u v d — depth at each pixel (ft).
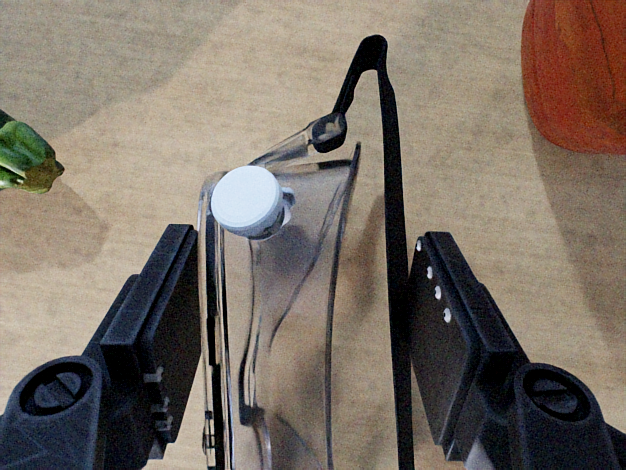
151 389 0.233
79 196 0.505
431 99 0.505
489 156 0.502
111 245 0.503
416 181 0.502
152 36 0.512
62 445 0.171
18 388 0.193
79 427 0.178
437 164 0.502
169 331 0.248
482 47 0.507
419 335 0.316
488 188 0.501
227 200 0.297
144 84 0.510
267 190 0.293
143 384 0.226
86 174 0.506
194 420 0.494
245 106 0.507
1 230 0.505
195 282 0.307
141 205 0.504
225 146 0.506
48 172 0.435
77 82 0.511
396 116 0.372
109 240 0.503
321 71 0.508
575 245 0.497
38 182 0.434
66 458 0.167
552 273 0.496
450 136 0.503
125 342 0.210
